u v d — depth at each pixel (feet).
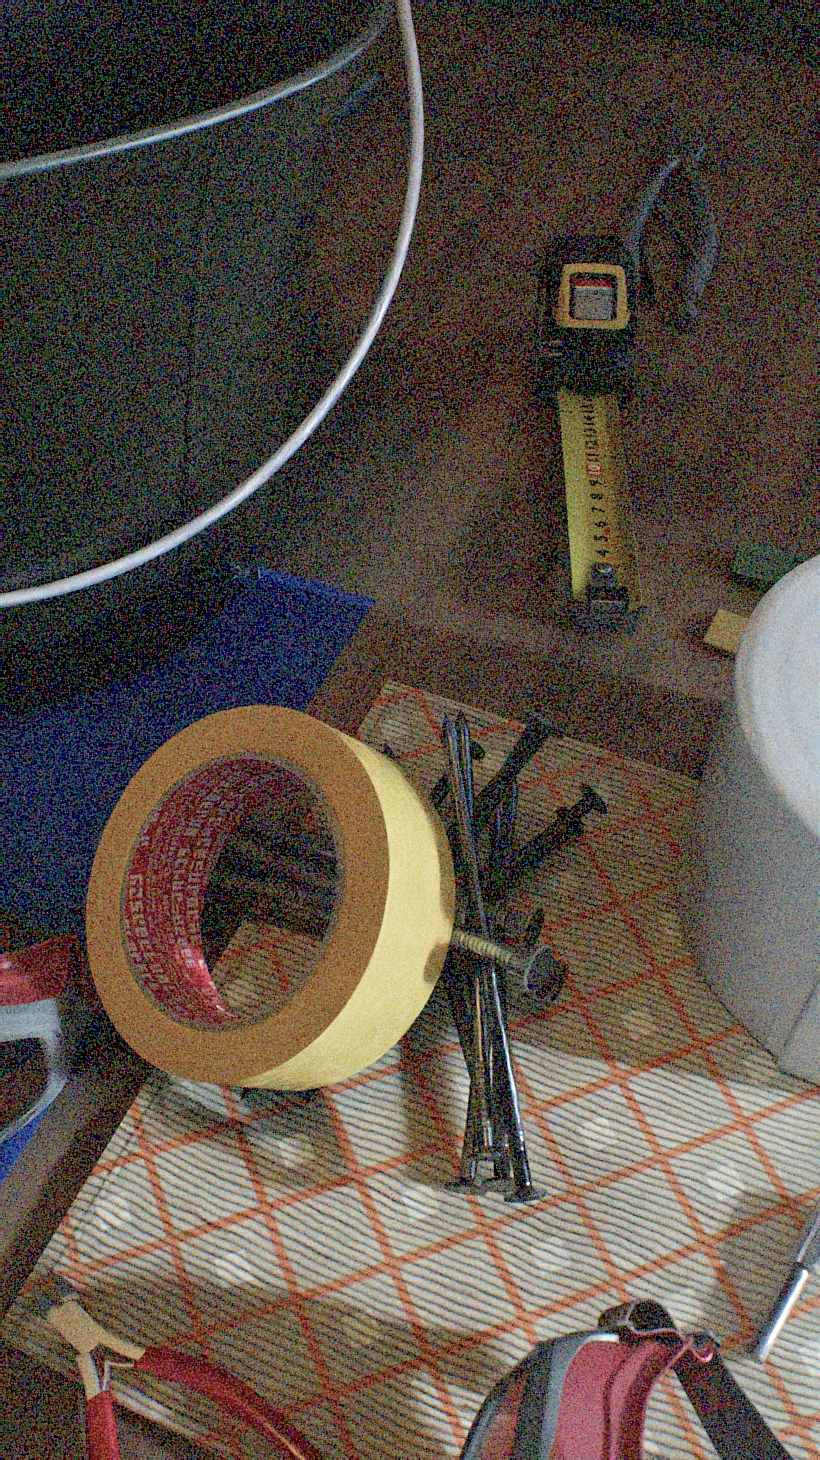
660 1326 0.995
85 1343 1.073
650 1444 1.025
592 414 1.977
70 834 1.484
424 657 1.661
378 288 2.271
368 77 2.822
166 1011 1.147
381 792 1.102
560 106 2.822
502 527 1.825
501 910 1.182
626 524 1.769
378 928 1.052
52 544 1.347
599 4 6.129
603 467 1.881
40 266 1.047
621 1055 1.274
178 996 1.197
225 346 1.293
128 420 1.260
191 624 1.641
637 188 2.533
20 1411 1.064
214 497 1.480
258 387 1.419
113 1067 1.292
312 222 1.348
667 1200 1.172
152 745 1.570
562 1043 1.285
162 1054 1.134
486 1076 1.142
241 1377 1.074
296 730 1.162
